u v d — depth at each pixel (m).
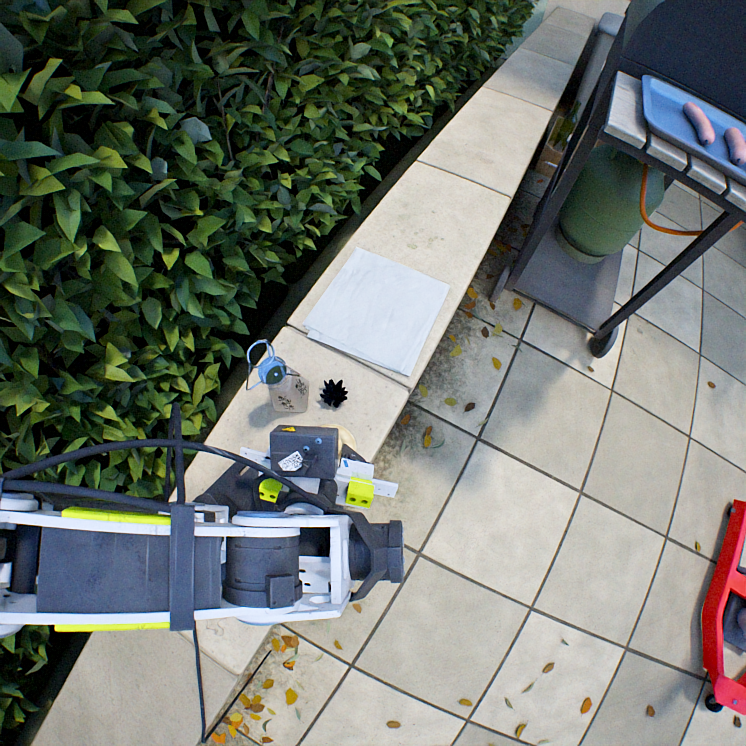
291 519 0.239
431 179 0.760
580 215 1.019
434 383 1.156
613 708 0.736
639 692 0.745
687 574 0.873
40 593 0.134
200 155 0.535
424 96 1.109
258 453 0.416
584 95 1.544
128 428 0.522
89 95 0.260
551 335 1.214
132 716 0.376
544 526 0.975
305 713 0.784
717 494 0.964
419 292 0.636
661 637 0.806
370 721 0.773
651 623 0.828
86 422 0.496
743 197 0.327
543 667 0.812
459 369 1.172
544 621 0.867
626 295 1.278
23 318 0.319
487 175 0.769
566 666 0.806
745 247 1.409
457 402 1.131
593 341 1.202
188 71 0.429
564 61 1.080
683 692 0.723
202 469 0.533
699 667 0.748
